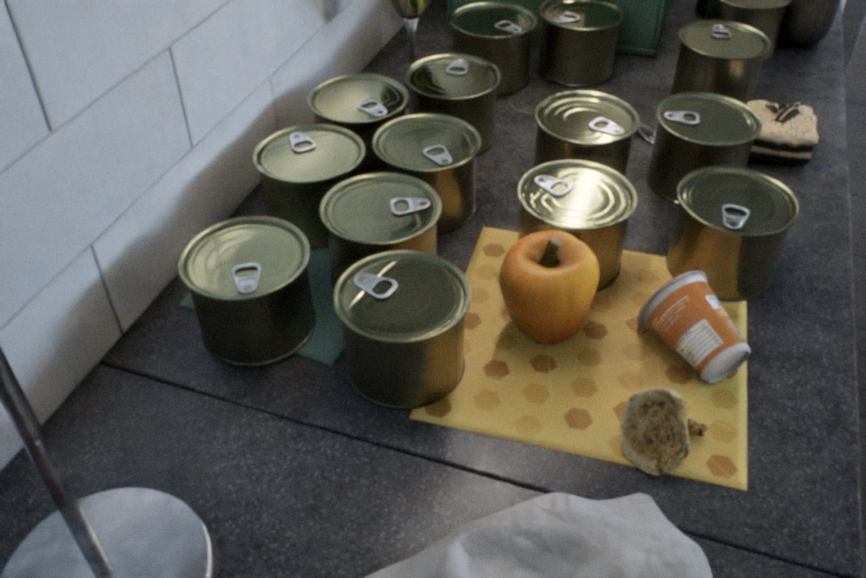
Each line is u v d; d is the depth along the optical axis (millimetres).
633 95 1054
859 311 2076
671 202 877
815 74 1098
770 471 619
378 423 655
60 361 656
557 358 707
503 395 676
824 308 754
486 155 949
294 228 711
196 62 742
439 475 618
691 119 859
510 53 1020
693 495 603
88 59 611
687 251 754
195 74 744
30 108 568
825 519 587
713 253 733
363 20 1071
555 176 778
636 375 692
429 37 1184
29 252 597
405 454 633
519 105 1036
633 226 847
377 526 585
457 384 683
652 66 1115
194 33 729
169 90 713
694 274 691
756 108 944
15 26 541
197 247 698
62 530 569
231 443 641
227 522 588
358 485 612
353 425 654
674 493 605
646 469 616
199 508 597
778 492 605
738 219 725
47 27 566
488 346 718
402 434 647
